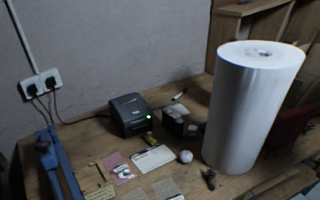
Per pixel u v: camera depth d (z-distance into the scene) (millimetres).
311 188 1346
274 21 932
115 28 865
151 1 819
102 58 951
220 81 516
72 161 903
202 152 767
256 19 1004
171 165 781
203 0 878
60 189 718
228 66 465
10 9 671
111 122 1018
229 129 577
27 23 738
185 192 699
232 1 901
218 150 660
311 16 1007
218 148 655
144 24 888
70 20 784
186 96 1043
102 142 939
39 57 852
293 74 420
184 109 972
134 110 855
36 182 871
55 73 894
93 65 962
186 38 999
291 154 693
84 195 681
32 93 898
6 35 741
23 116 1022
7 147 1109
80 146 952
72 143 978
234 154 628
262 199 1277
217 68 514
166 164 789
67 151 950
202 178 718
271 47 470
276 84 427
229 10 831
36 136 858
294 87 644
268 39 995
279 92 448
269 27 964
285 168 670
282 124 582
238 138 578
